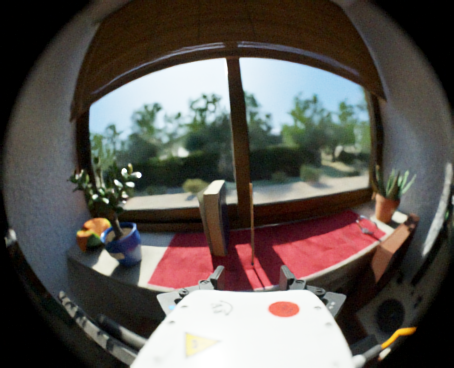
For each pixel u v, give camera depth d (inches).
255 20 7.89
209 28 8.32
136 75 9.41
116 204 9.52
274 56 9.64
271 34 8.70
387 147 14.02
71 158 12.32
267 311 2.13
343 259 9.12
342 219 15.59
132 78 9.45
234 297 2.94
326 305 2.27
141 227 17.42
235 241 15.29
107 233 10.50
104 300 12.15
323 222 16.13
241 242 15.01
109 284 10.19
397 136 10.76
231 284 9.42
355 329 4.85
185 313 2.06
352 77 9.68
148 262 11.61
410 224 6.18
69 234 10.44
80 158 13.83
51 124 5.96
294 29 8.13
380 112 13.21
